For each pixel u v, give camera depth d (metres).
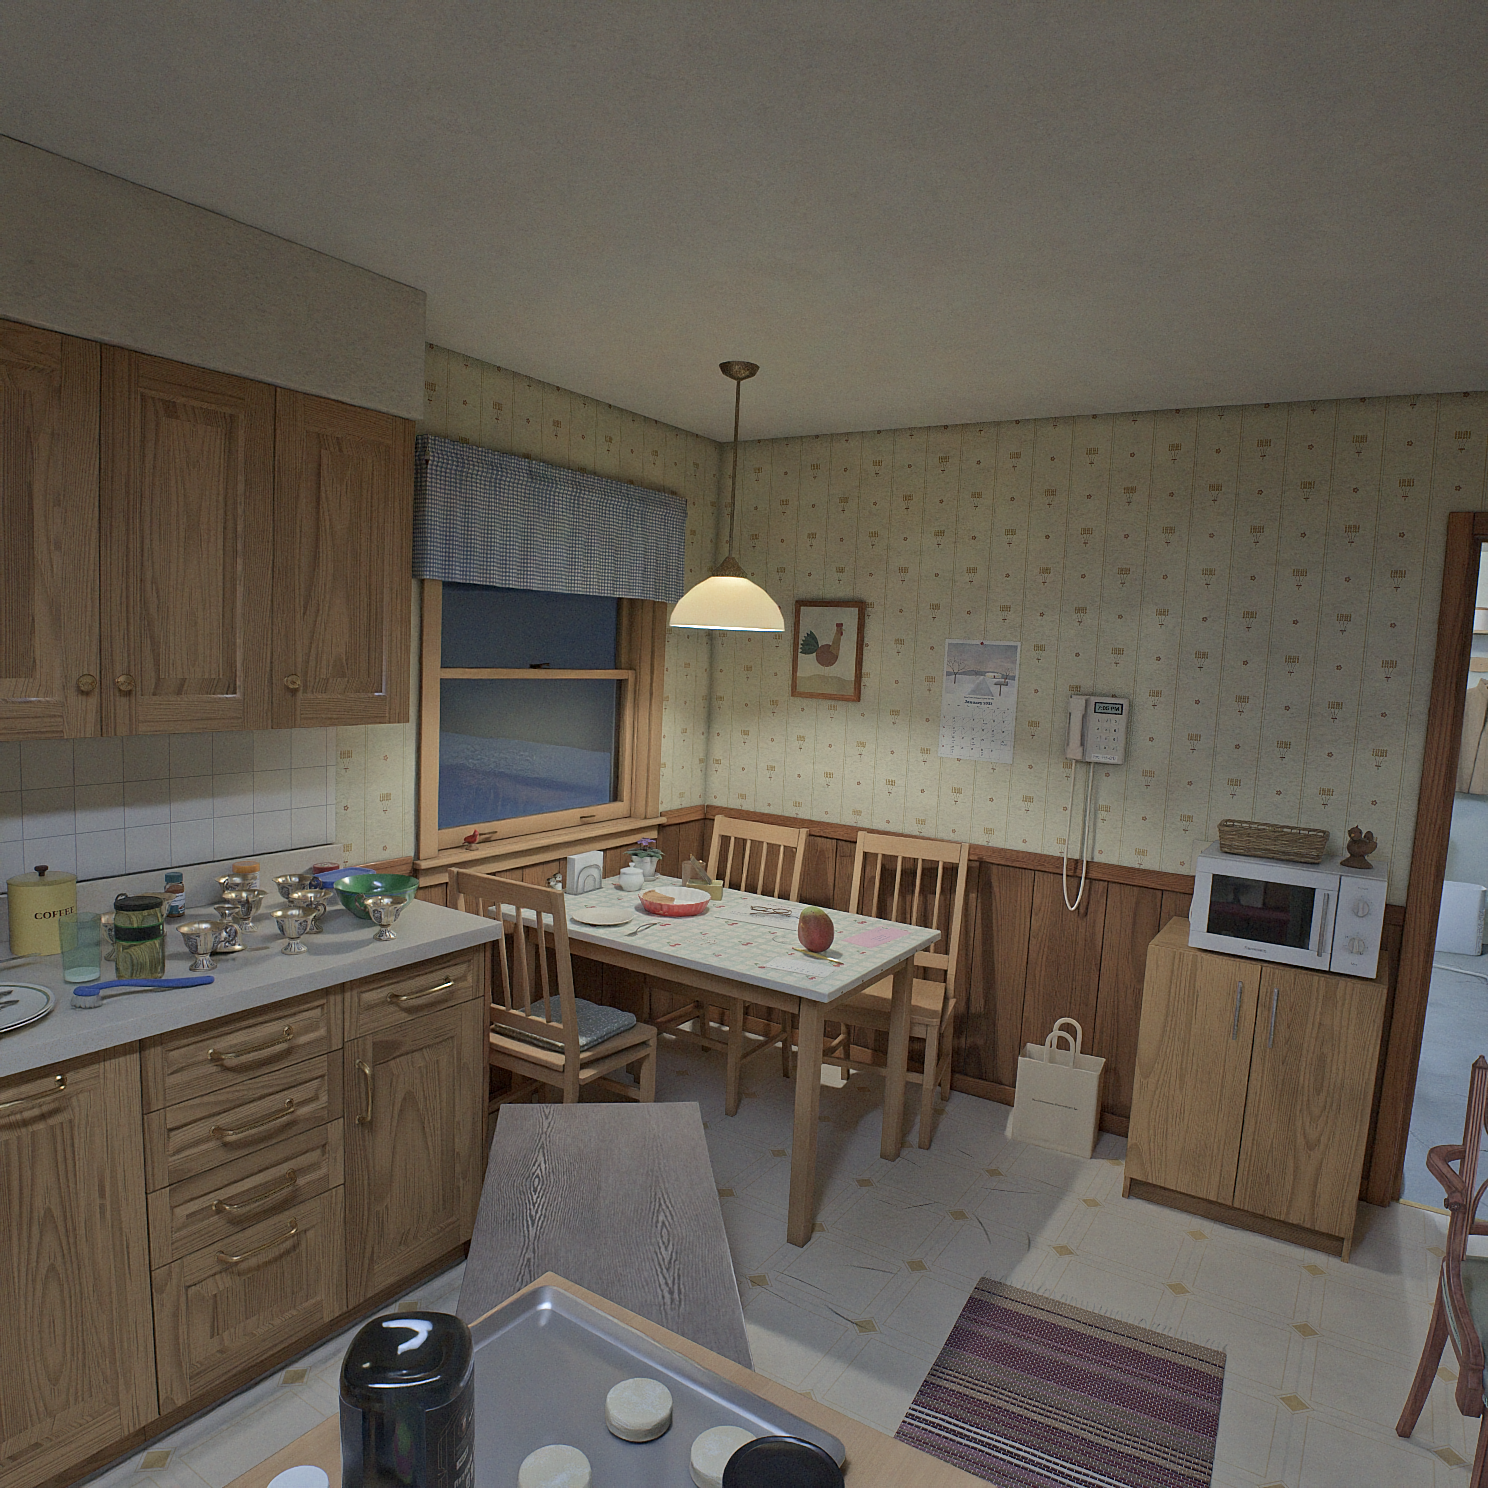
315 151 1.730
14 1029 1.638
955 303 2.372
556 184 1.838
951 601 3.663
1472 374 2.623
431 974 2.330
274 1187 2.026
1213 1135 2.865
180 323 1.968
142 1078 1.772
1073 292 2.252
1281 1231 2.819
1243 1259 2.720
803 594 3.990
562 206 1.933
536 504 3.230
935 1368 2.248
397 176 1.823
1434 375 2.660
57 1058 1.617
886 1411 2.114
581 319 2.629
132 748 2.298
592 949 3.055
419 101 1.554
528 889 2.693
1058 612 3.457
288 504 2.238
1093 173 1.687
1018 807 3.576
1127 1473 1.949
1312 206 1.744
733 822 3.900
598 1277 1.846
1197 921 2.871
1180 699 3.261
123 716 1.981
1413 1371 2.267
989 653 3.598
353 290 2.286
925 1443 2.019
